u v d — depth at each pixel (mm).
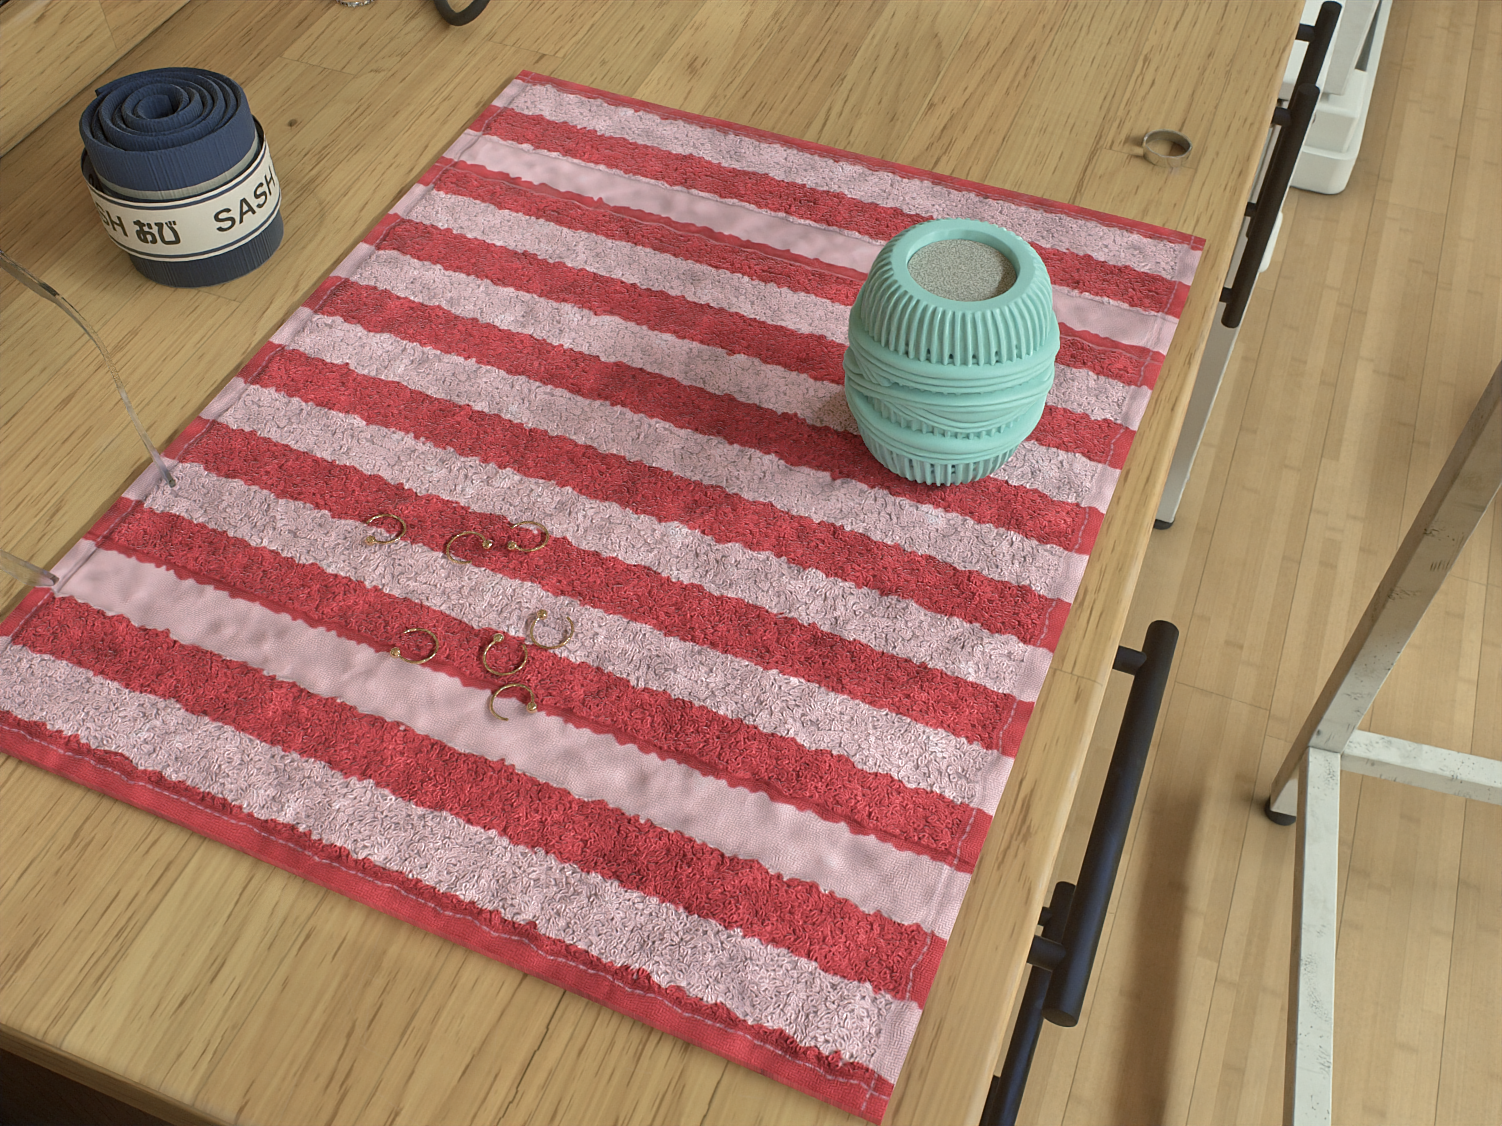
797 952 388
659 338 538
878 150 621
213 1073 371
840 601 463
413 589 464
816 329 542
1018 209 589
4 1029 381
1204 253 579
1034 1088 1222
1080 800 1396
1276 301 1855
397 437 506
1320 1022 1122
